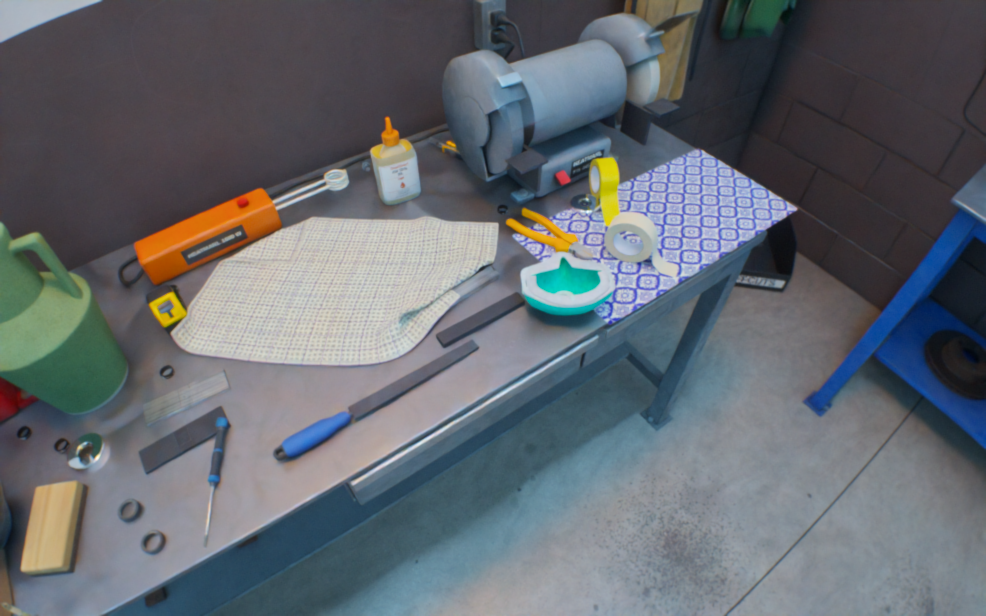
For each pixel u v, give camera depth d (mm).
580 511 1506
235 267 921
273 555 1235
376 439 695
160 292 787
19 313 585
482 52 855
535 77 884
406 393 743
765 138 2114
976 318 1651
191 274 916
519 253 935
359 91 1065
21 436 695
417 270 906
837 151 1865
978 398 1452
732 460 1596
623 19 954
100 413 724
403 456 702
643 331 1947
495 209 1020
